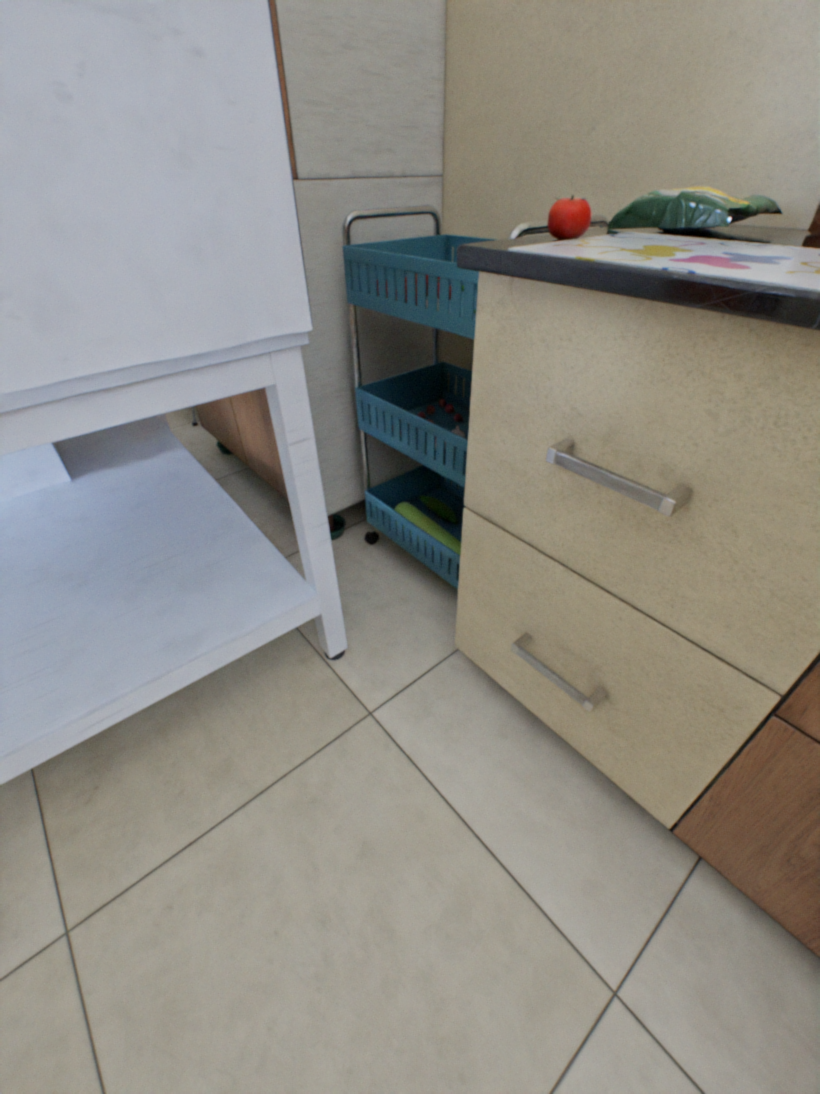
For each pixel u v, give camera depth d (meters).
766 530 0.453
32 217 0.449
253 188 0.548
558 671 0.794
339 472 1.370
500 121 0.975
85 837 0.837
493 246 0.539
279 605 0.956
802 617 0.460
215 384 0.648
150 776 0.923
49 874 0.791
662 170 0.799
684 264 0.424
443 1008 0.659
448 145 1.091
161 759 0.949
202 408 1.807
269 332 0.643
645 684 0.655
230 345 0.613
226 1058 0.621
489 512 0.760
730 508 0.470
